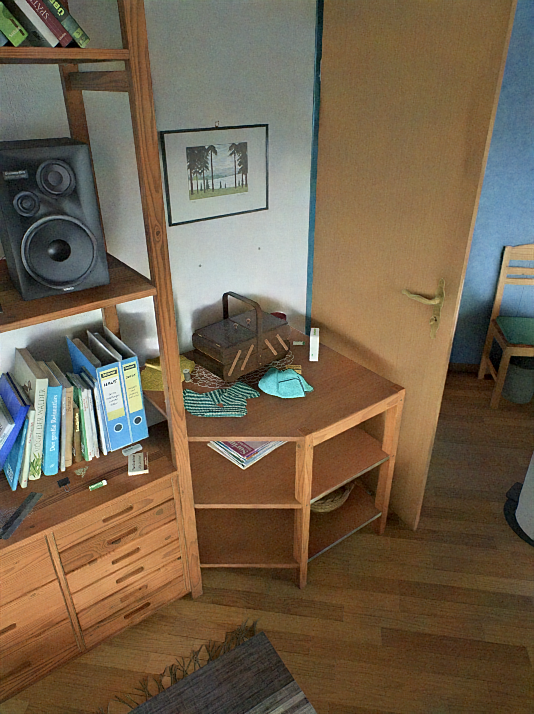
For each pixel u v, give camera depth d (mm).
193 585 1901
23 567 1422
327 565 2067
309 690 1647
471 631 1818
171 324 1400
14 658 1529
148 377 1938
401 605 1909
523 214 2893
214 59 1794
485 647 1767
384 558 2095
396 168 1798
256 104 1956
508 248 2928
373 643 1782
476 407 3039
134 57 1086
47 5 975
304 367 2005
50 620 1555
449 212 1637
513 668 1704
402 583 1992
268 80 1947
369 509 2143
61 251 1262
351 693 1639
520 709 1594
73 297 1275
